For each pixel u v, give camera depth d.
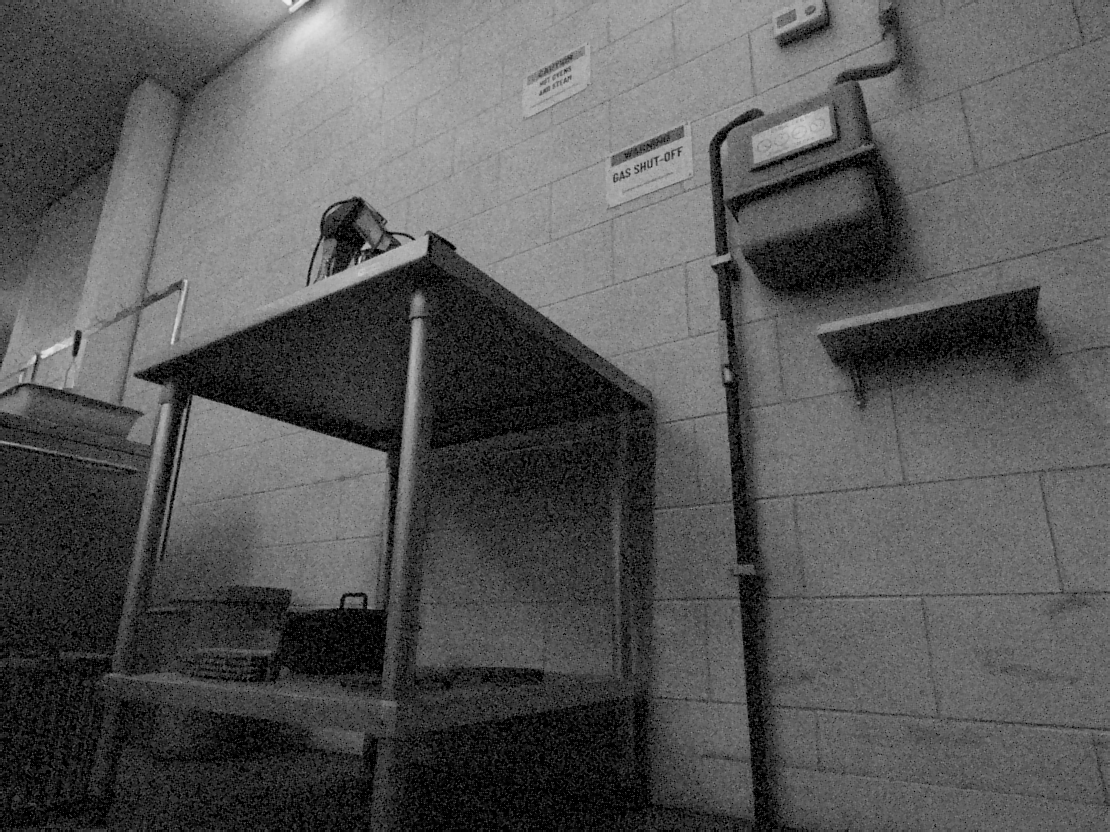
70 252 4.229
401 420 1.750
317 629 1.307
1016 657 1.055
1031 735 1.021
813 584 1.251
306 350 1.314
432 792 1.392
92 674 1.253
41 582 1.776
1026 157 1.227
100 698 1.260
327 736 1.865
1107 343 1.089
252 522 2.342
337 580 2.012
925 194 1.314
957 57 1.346
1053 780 0.994
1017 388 1.145
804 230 1.251
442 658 1.709
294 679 1.168
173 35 3.345
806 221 1.250
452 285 1.006
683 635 1.368
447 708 0.865
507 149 2.065
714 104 1.660
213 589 1.771
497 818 1.206
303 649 1.310
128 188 3.414
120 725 1.180
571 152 1.903
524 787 1.445
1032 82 1.254
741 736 1.256
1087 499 1.054
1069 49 1.232
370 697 0.883
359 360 1.360
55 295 4.185
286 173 2.849
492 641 1.634
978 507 1.134
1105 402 1.072
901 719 1.120
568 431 1.663
